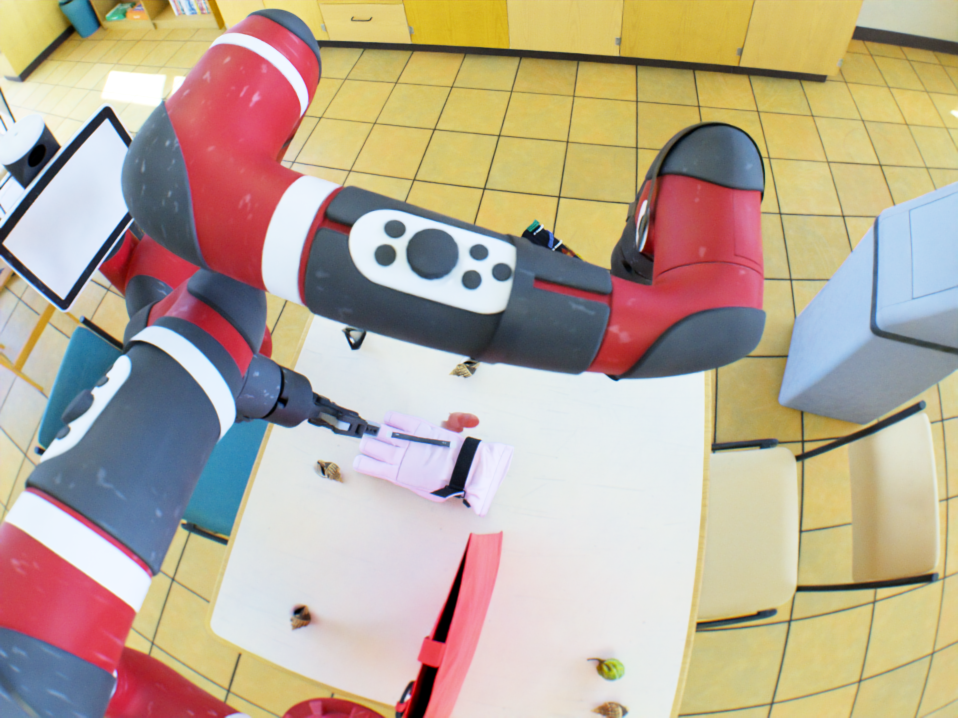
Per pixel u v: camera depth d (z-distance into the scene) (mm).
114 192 551
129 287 544
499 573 516
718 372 1358
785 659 563
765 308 1496
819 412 1139
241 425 952
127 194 292
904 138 1964
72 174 482
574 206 1939
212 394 267
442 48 2772
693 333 268
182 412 234
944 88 2186
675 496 578
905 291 794
